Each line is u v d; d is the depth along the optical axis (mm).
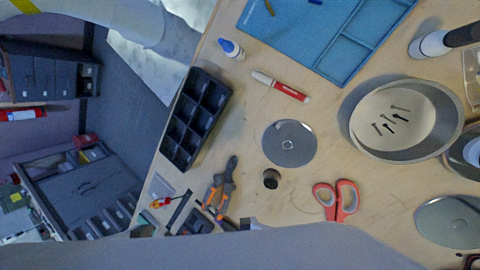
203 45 270
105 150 2071
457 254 186
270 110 249
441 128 155
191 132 323
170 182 400
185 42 422
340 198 225
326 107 215
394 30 167
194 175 355
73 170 1645
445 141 150
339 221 233
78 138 2031
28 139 1792
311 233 60
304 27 200
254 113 261
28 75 1247
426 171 183
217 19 249
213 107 286
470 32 108
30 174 1699
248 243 56
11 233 1271
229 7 237
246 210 317
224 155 306
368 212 222
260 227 87
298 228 65
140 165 1943
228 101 270
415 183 191
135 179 1967
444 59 156
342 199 223
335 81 198
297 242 54
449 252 190
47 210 1251
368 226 226
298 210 269
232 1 233
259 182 288
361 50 183
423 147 165
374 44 176
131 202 1710
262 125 260
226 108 280
